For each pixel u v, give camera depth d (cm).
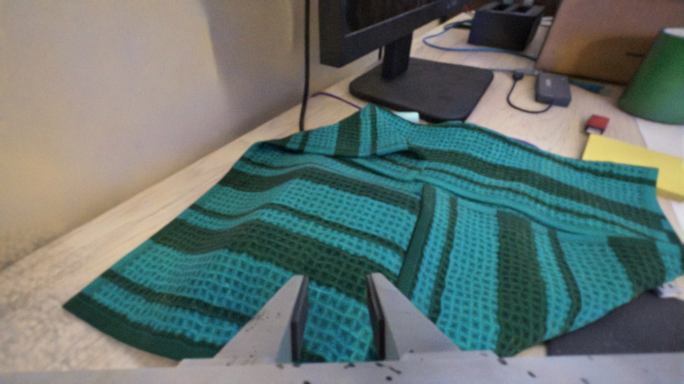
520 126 36.0
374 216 19.1
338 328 14.1
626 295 16.7
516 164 27.6
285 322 7.7
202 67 35.5
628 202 24.5
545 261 18.9
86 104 27.2
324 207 19.8
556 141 33.2
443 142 30.6
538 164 27.6
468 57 58.4
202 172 28.5
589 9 43.6
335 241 17.5
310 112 38.8
